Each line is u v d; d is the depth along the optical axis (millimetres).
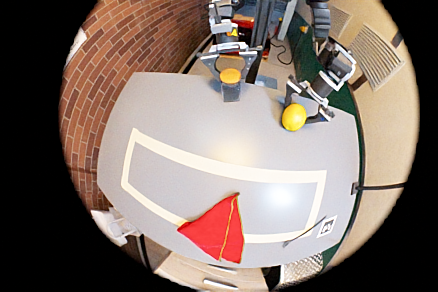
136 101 337
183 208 206
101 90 351
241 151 293
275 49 1822
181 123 315
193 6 1042
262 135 315
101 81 331
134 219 132
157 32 745
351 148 298
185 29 1181
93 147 273
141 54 680
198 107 341
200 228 167
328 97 725
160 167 250
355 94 423
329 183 245
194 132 306
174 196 219
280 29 1745
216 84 383
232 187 249
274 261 108
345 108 514
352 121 357
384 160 137
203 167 267
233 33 206
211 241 149
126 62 539
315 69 962
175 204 207
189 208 209
